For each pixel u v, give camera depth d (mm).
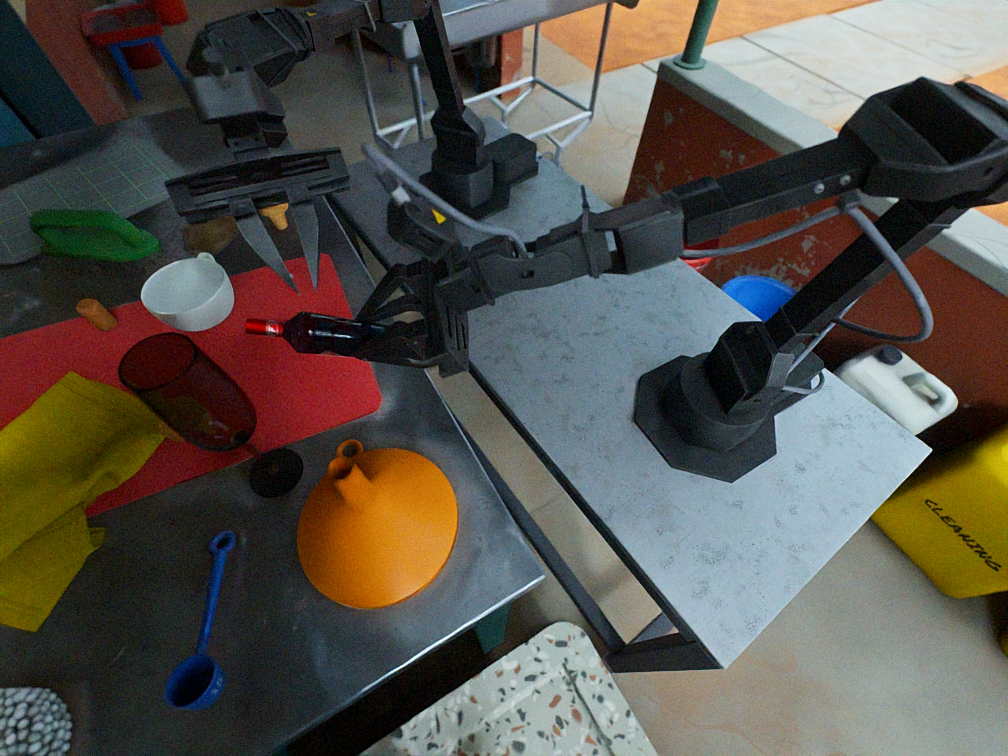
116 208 750
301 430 533
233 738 380
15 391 555
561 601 1152
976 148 306
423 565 435
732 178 367
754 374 569
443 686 1050
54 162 823
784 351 528
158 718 387
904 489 1162
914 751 1001
